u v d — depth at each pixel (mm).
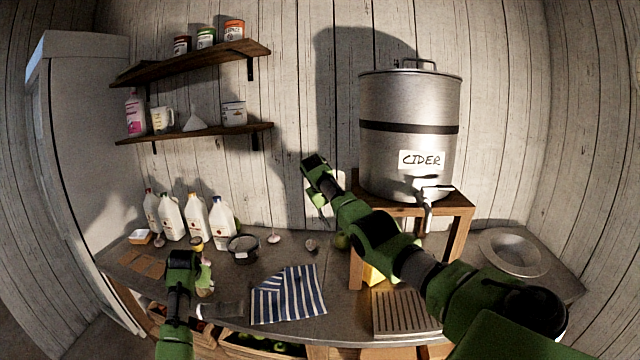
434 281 252
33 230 520
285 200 1052
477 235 927
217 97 925
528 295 150
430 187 525
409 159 557
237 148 997
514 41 662
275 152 980
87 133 695
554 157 725
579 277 461
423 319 528
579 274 465
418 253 326
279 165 998
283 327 549
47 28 402
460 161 890
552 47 594
